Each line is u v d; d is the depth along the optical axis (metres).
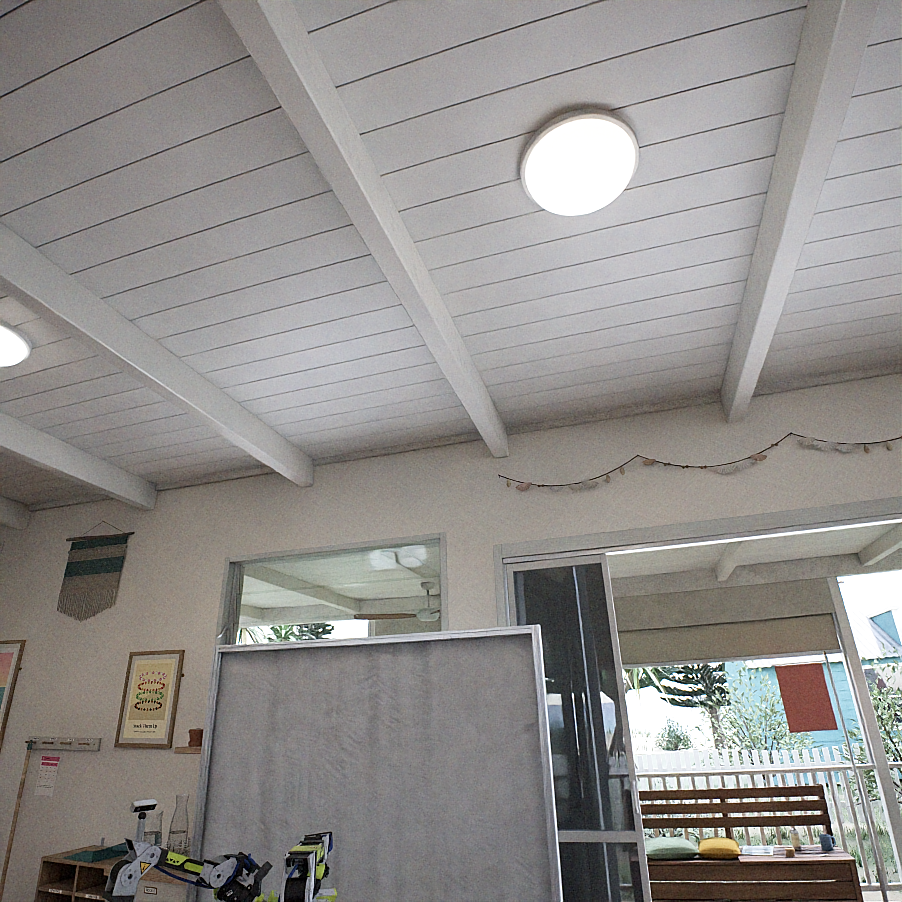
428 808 2.010
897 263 1.995
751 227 1.835
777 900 3.798
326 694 2.299
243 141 1.501
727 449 2.734
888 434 2.535
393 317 2.220
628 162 1.532
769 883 3.655
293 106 1.247
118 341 2.099
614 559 4.571
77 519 3.859
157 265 1.910
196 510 3.567
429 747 2.089
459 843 1.936
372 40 1.277
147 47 1.262
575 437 2.998
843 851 3.745
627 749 2.373
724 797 4.266
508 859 1.871
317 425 3.032
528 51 1.311
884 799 4.018
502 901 1.825
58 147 1.481
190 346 2.344
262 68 1.165
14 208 1.655
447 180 1.645
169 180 1.601
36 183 1.580
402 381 2.655
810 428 2.654
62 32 1.215
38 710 3.326
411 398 2.802
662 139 1.534
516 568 2.831
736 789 4.263
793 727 4.209
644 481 2.795
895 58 1.318
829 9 1.118
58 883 2.604
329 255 1.904
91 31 1.219
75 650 3.420
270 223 1.767
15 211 1.665
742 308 2.187
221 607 3.224
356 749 2.166
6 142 1.454
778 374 2.691
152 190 1.629
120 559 3.569
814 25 1.196
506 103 1.431
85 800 2.997
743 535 2.569
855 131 1.508
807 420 2.672
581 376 2.662
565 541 2.790
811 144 1.362
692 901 3.742
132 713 3.111
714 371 2.652
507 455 3.055
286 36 1.140
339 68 1.334
